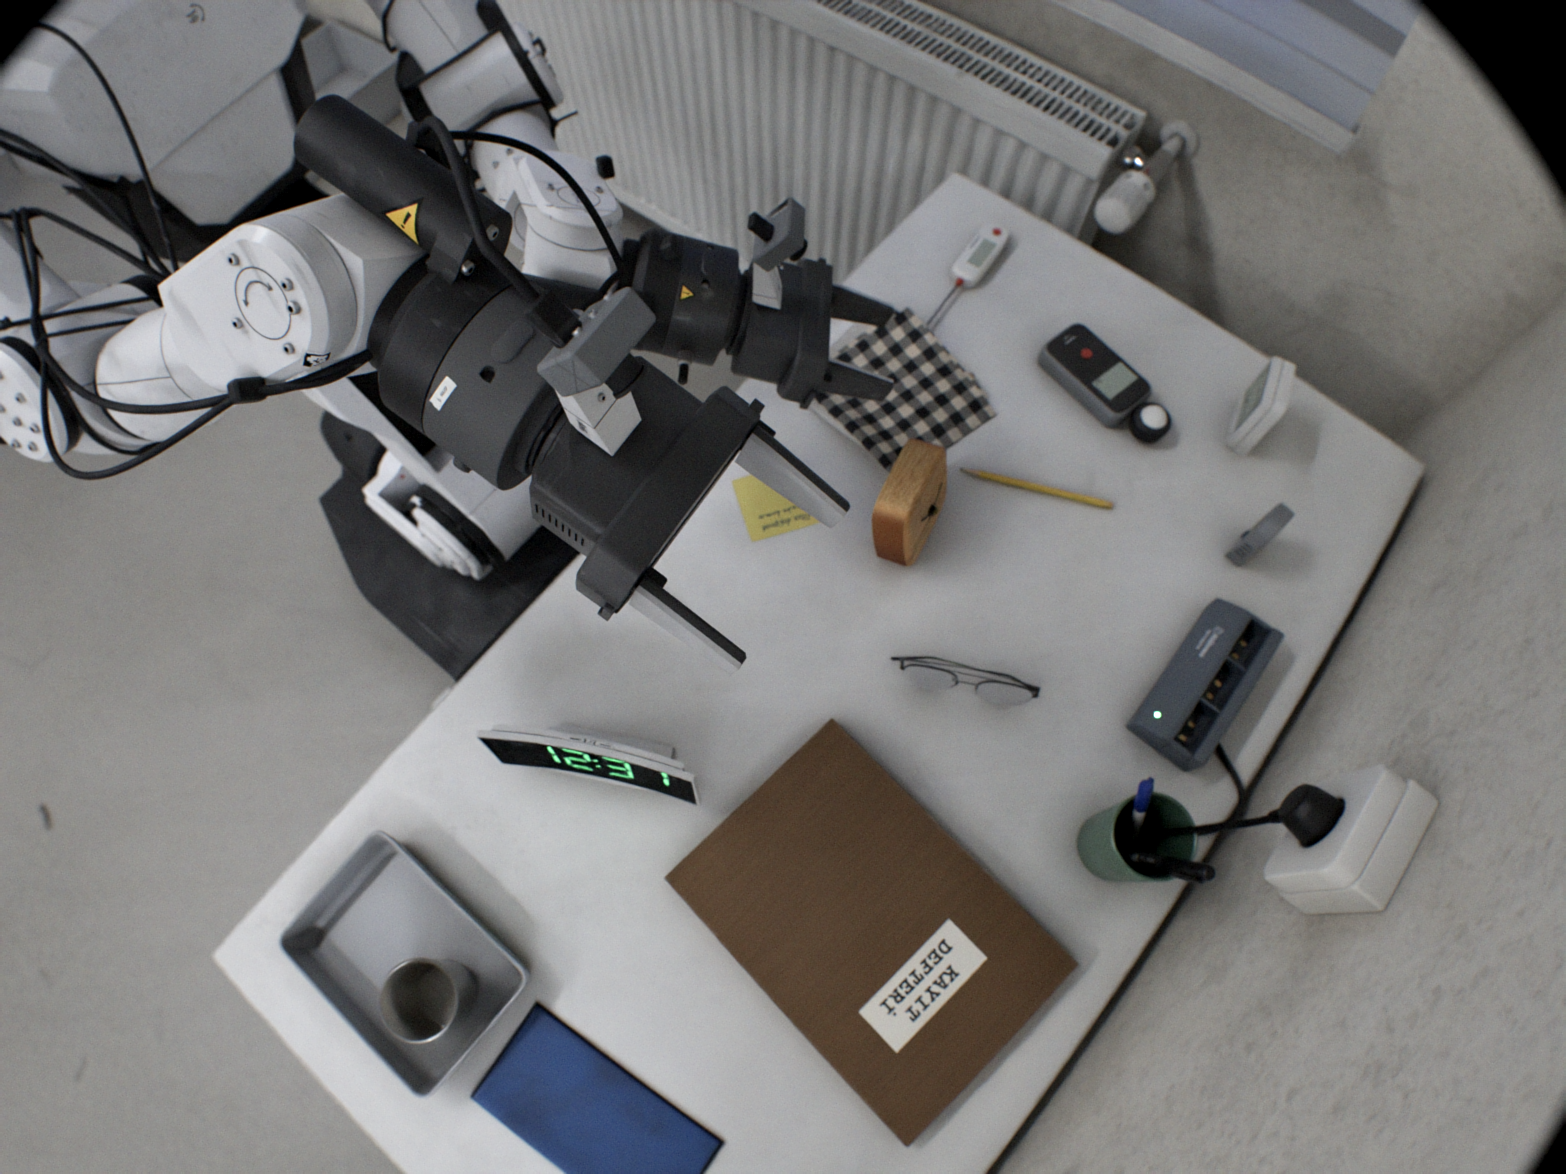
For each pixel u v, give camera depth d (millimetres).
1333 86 762
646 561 356
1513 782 404
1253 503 819
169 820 1534
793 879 712
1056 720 761
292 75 618
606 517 357
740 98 1225
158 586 1693
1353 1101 361
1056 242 932
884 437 845
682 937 718
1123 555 808
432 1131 677
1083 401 853
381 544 1503
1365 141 784
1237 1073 469
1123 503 826
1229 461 835
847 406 859
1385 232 847
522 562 1478
